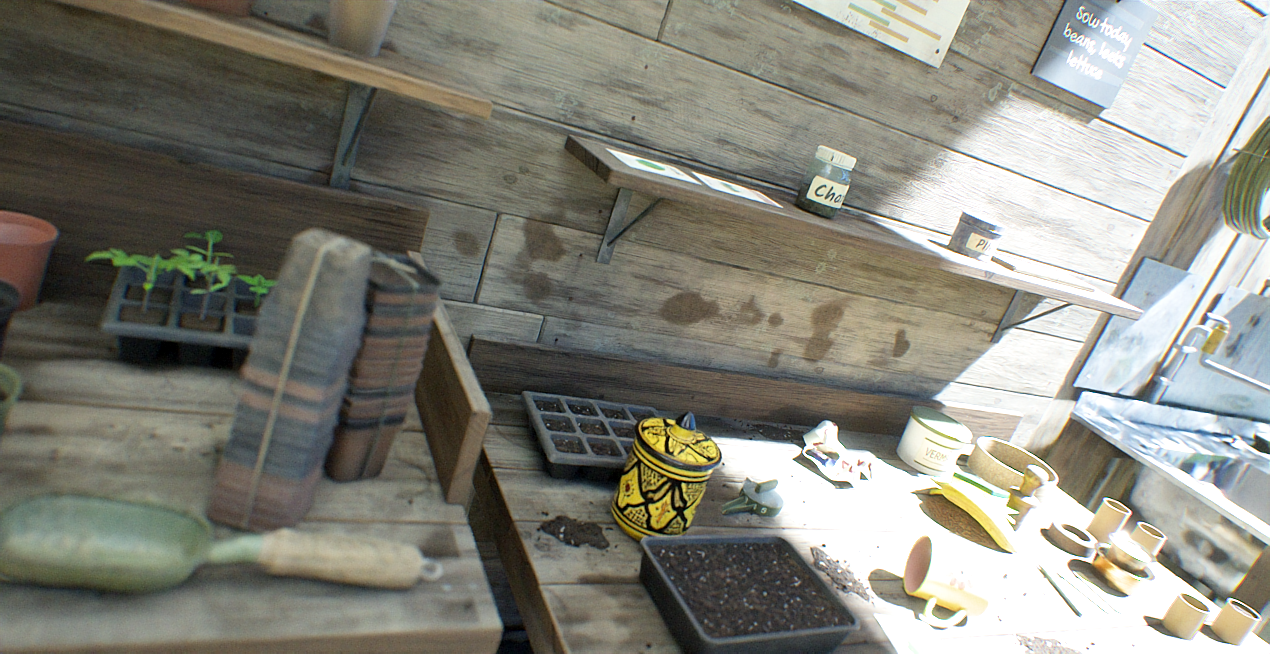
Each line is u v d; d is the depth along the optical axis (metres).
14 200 0.932
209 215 1.020
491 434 1.181
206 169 0.996
